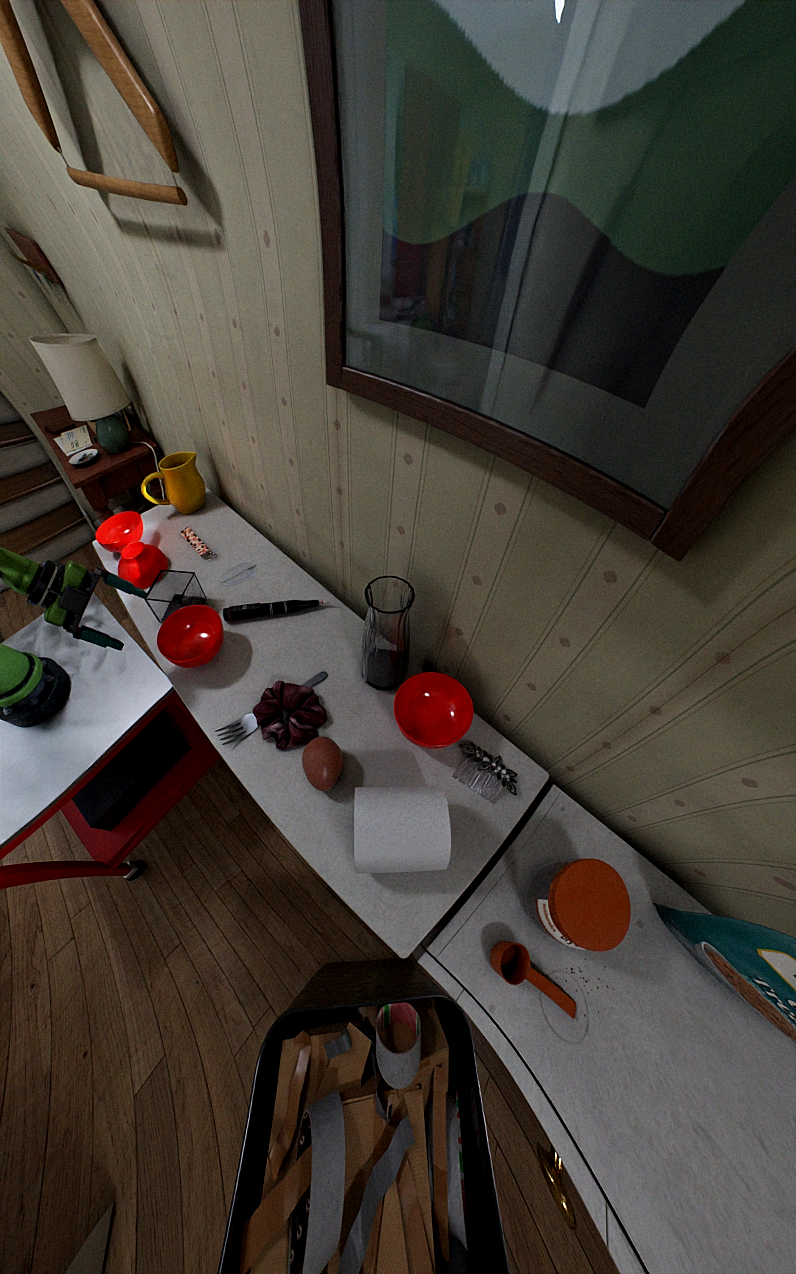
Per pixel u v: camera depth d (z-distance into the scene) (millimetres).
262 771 536
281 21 249
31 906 935
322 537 688
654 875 469
